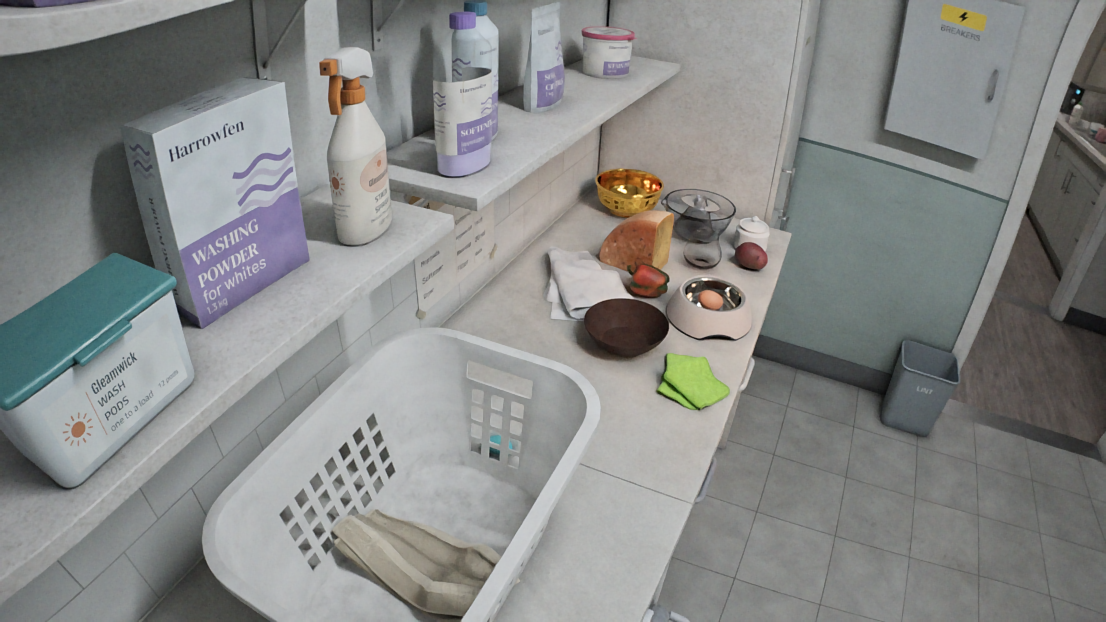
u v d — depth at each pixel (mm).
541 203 1693
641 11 1684
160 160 511
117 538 683
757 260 1592
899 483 2197
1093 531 1927
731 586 1857
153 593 755
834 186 2287
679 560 1942
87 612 649
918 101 1889
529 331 1380
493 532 948
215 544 620
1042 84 1709
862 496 2152
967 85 1773
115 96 555
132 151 532
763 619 1751
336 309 680
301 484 793
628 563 915
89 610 651
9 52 292
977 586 1775
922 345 2402
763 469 2271
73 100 510
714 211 1696
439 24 1068
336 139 704
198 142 545
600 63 1464
